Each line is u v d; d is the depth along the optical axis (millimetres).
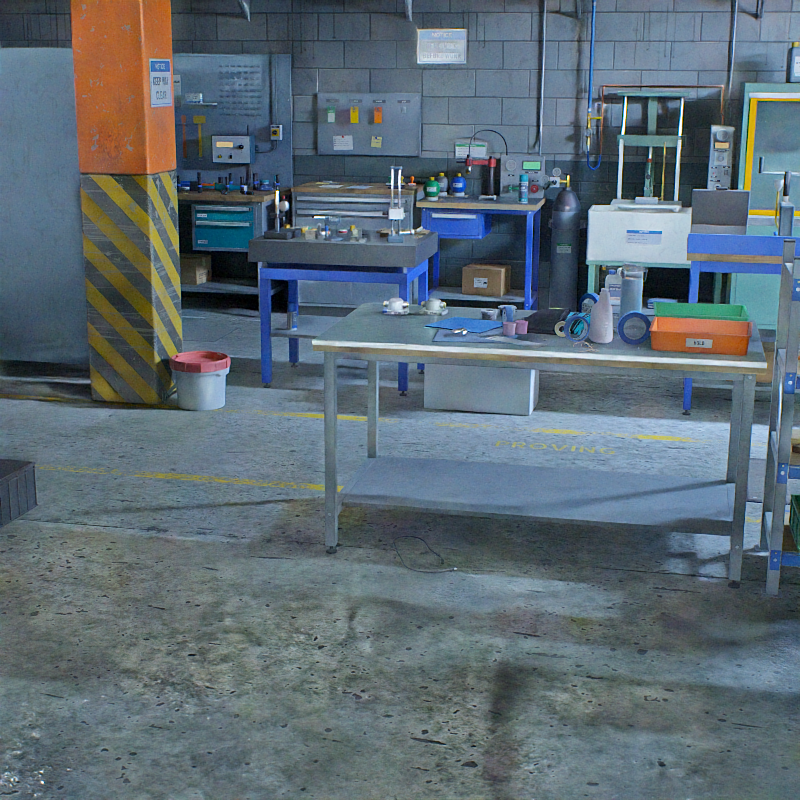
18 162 7432
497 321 5070
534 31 9390
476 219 9241
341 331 4891
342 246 7187
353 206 9426
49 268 7551
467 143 9682
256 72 9877
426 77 9635
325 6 9668
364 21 9633
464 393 7016
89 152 6845
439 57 9575
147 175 6818
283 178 10036
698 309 5093
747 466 4542
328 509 4925
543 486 5207
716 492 5147
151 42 6737
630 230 8948
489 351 4599
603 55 9328
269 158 10022
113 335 7071
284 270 7330
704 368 4452
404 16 9562
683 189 9434
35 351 7700
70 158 7358
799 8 8975
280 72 9841
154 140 6850
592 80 9328
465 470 5408
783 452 4466
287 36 9783
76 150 7338
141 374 7091
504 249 9821
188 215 10296
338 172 9952
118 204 6881
